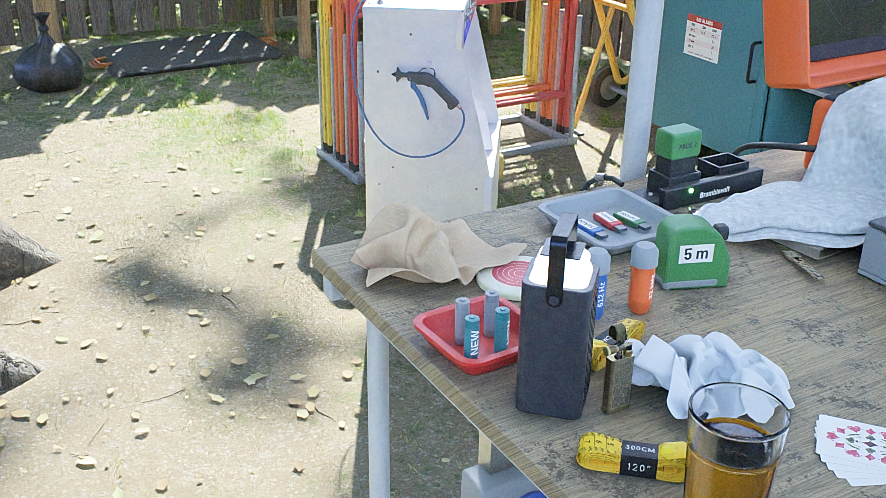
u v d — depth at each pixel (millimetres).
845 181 1414
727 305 1136
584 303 878
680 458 843
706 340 965
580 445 868
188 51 5035
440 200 2537
